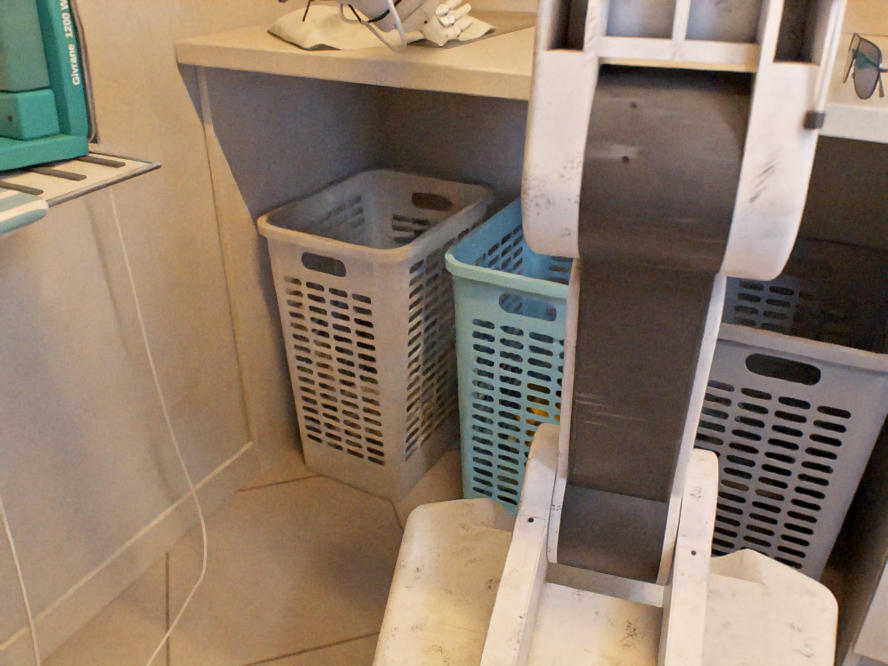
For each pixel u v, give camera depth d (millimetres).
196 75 1307
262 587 1422
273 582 1432
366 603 1390
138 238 1275
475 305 1293
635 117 549
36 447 1187
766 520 1330
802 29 599
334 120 1647
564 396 756
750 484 1196
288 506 1615
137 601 1391
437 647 856
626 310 662
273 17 1443
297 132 1545
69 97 791
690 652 707
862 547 1317
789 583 937
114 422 1318
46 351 1165
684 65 1045
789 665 835
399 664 836
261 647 1306
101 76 1142
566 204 572
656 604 1008
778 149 518
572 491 820
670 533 791
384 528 1558
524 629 748
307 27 1159
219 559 1482
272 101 1458
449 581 940
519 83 1006
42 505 1221
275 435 1716
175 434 1461
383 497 1629
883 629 1129
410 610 901
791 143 515
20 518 1189
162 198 1302
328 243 1346
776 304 1601
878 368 1008
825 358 1033
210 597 1400
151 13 1196
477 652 850
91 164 812
